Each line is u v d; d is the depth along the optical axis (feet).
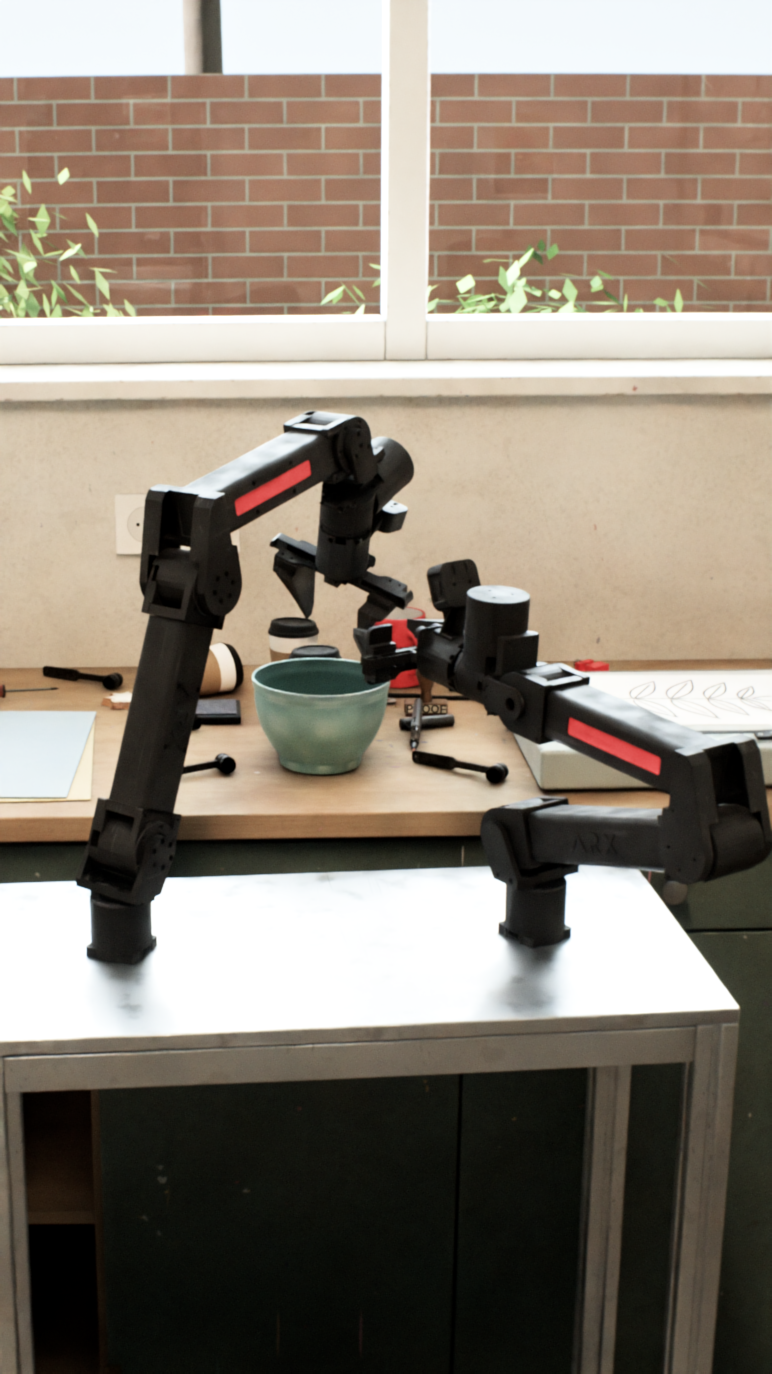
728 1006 6.058
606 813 6.169
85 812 7.307
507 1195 7.784
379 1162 7.736
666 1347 6.452
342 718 7.509
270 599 9.154
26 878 7.401
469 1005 6.093
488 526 9.076
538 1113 7.690
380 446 7.121
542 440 8.974
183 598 6.362
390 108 9.019
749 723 7.662
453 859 7.403
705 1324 6.343
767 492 9.050
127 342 9.291
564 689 6.247
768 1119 7.713
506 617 6.420
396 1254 7.848
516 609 6.422
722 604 9.188
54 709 8.558
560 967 6.353
